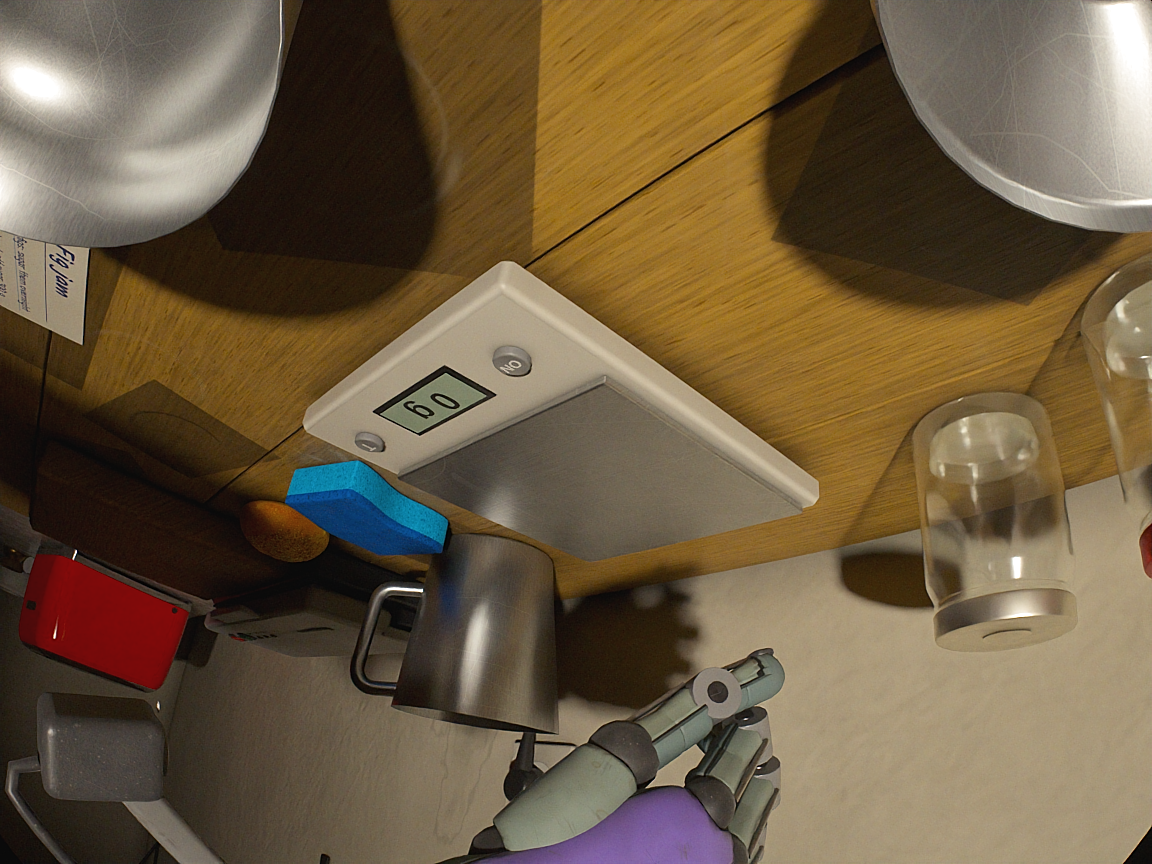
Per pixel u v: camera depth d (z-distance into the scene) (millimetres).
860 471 365
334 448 419
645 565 540
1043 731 317
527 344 262
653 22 165
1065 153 127
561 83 186
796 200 212
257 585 692
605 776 172
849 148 191
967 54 117
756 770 215
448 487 379
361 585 607
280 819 927
